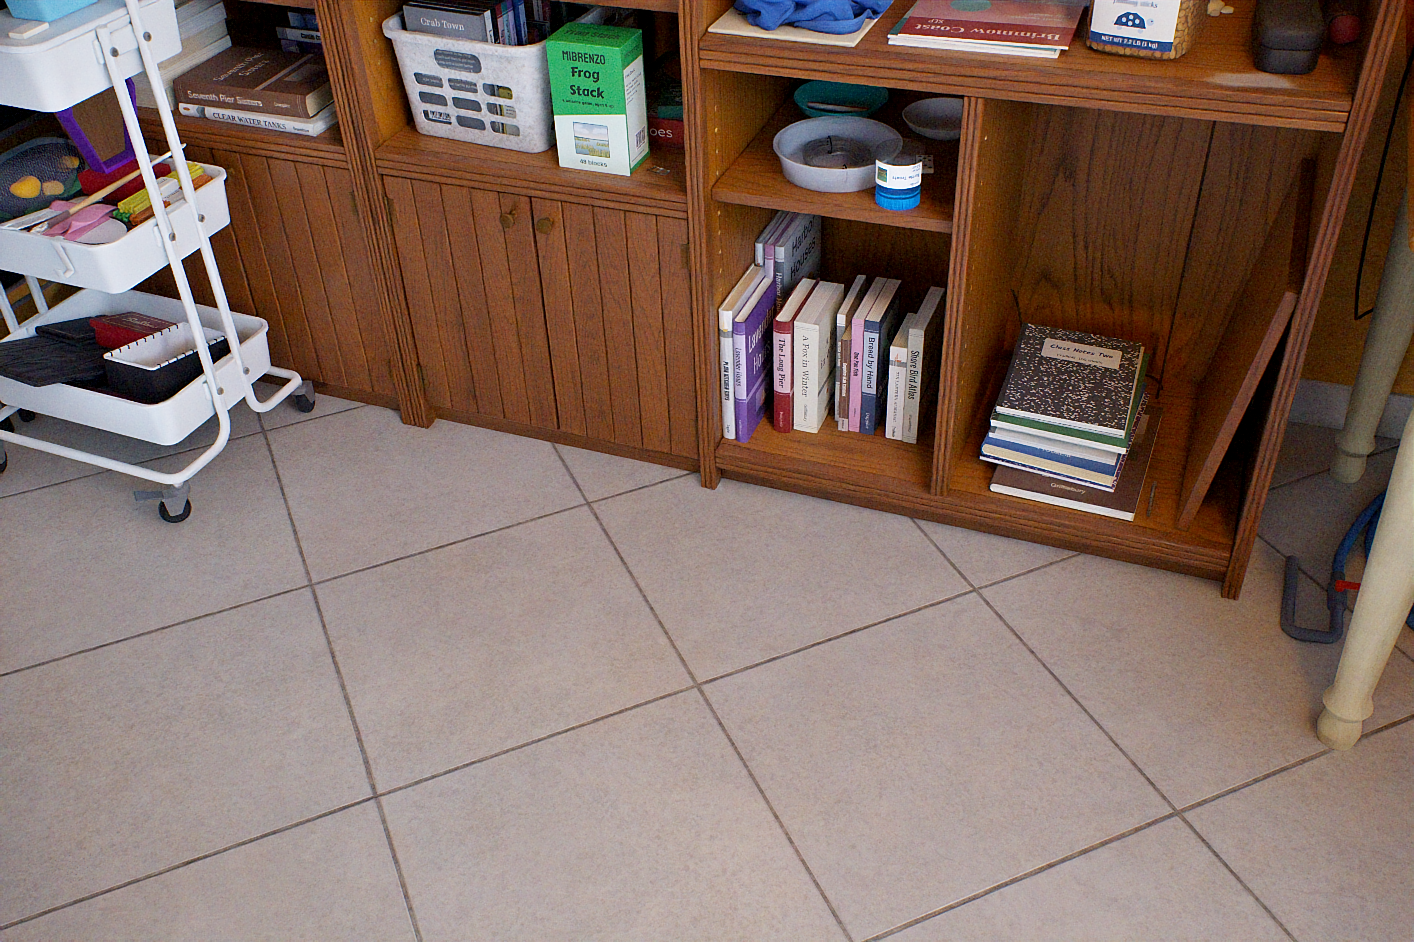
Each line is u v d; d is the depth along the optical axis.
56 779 1.800
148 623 2.033
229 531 2.200
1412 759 1.740
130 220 2.073
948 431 1.995
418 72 2.054
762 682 1.886
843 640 1.946
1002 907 1.587
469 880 1.645
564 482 2.269
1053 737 1.788
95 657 1.980
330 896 1.636
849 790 1.731
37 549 2.183
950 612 1.983
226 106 2.191
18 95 1.851
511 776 1.770
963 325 1.895
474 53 1.984
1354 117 1.542
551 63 1.926
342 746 1.824
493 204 2.072
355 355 2.377
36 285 2.351
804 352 2.131
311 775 1.786
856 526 2.148
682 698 1.868
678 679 1.897
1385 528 1.550
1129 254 2.206
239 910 1.626
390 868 1.664
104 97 2.157
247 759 1.813
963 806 1.704
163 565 2.138
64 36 1.818
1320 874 1.609
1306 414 2.306
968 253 1.818
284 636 1.998
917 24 1.761
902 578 2.046
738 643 1.949
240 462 2.350
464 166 2.043
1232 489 2.059
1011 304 2.337
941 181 1.931
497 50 1.951
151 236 2.038
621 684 1.893
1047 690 1.854
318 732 1.845
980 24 1.751
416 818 1.723
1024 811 1.695
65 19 1.866
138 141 1.949
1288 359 1.736
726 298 2.100
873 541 2.117
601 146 1.975
